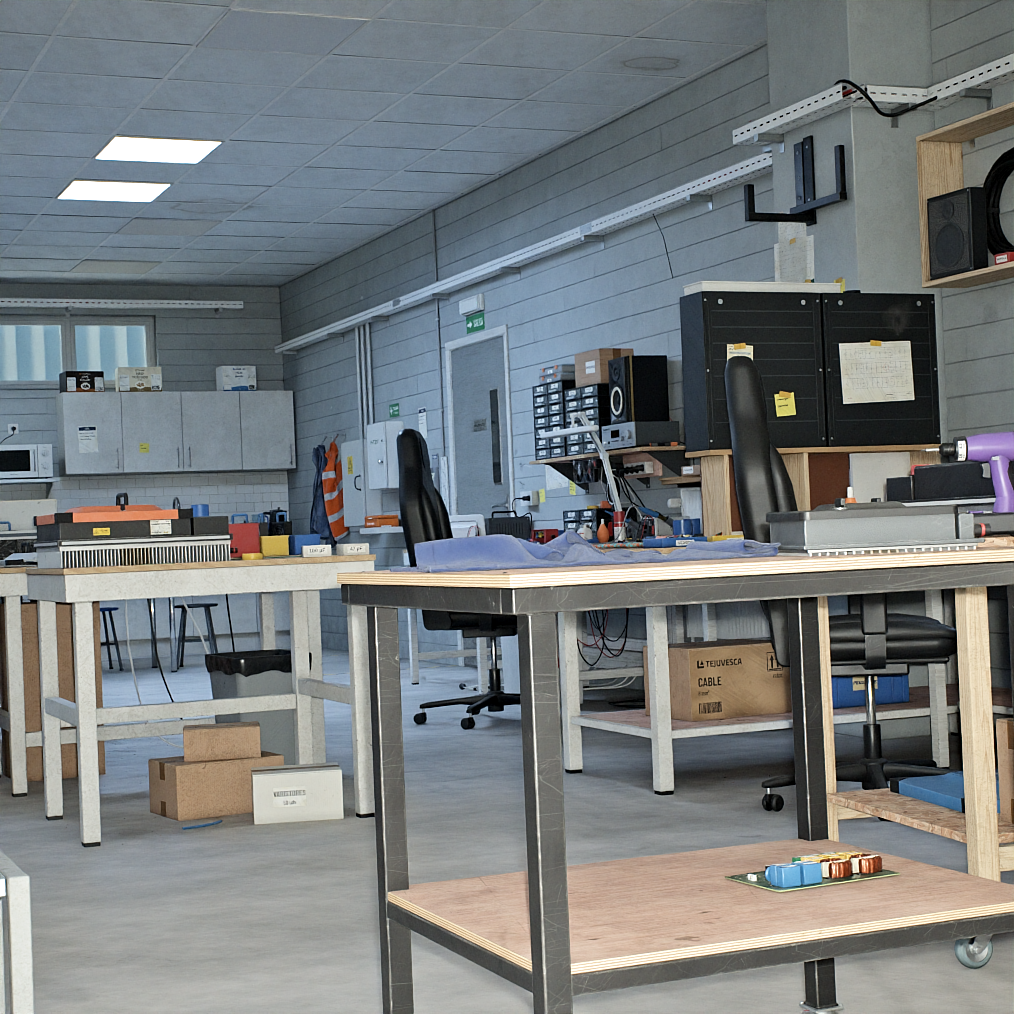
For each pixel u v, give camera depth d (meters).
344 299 14.088
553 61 8.591
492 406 11.494
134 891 4.637
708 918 2.308
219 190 11.358
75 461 14.630
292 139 10.008
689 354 6.412
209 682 11.660
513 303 11.156
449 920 2.361
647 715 6.427
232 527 6.869
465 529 10.551
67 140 9.821
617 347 9.900
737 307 6.373
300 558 5.617
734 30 8.192
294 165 10.692
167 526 5.552
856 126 7.164
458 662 12.137
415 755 7.265
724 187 8.787
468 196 11.746
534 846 2.092
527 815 2.107
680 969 2.149
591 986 2.104
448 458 12.221
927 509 2.369
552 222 10.603
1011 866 3.504
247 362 15.526
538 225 10.782
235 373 15.219
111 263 14.009
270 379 15.599
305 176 11.032
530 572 2.093
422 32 8.009
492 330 11.424
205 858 5.079
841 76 7.210
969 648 3.480
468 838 5.220
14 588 6.549
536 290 10.837
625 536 8.910
